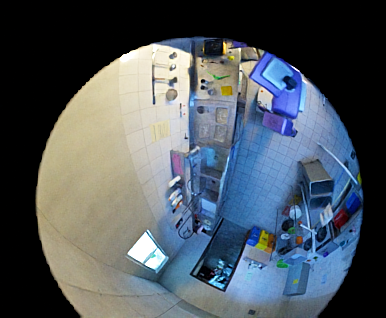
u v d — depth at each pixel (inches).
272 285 94.27
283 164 74.05
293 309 54.23
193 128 60.88
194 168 82.74
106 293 16.98
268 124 25.19
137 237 56.19
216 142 60.69
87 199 24.94
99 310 8.74
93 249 30.14
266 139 69.92
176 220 87.22
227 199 134.97
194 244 135.51
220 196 87.79
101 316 7.47
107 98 15.22
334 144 31.00
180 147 60.31
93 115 15.01
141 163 42.05
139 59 10.93
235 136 61.41
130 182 40.80
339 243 37.86
